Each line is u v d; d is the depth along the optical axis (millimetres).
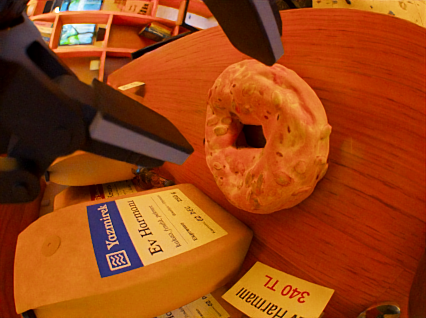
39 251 73
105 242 97
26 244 79
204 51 160
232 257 126
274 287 103
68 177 247
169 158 57
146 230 115
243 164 105
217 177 122
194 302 145
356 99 69
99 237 100
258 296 100
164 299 97
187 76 188
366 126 67
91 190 298
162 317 121
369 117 65
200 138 180
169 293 97
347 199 78
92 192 294
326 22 70
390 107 54
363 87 64
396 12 307
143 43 1247
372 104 62
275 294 97
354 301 63
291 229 108
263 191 87
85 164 258
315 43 80
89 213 119
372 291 55
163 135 52
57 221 104
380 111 59
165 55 229
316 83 86
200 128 178
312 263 94
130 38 1167
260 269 124
